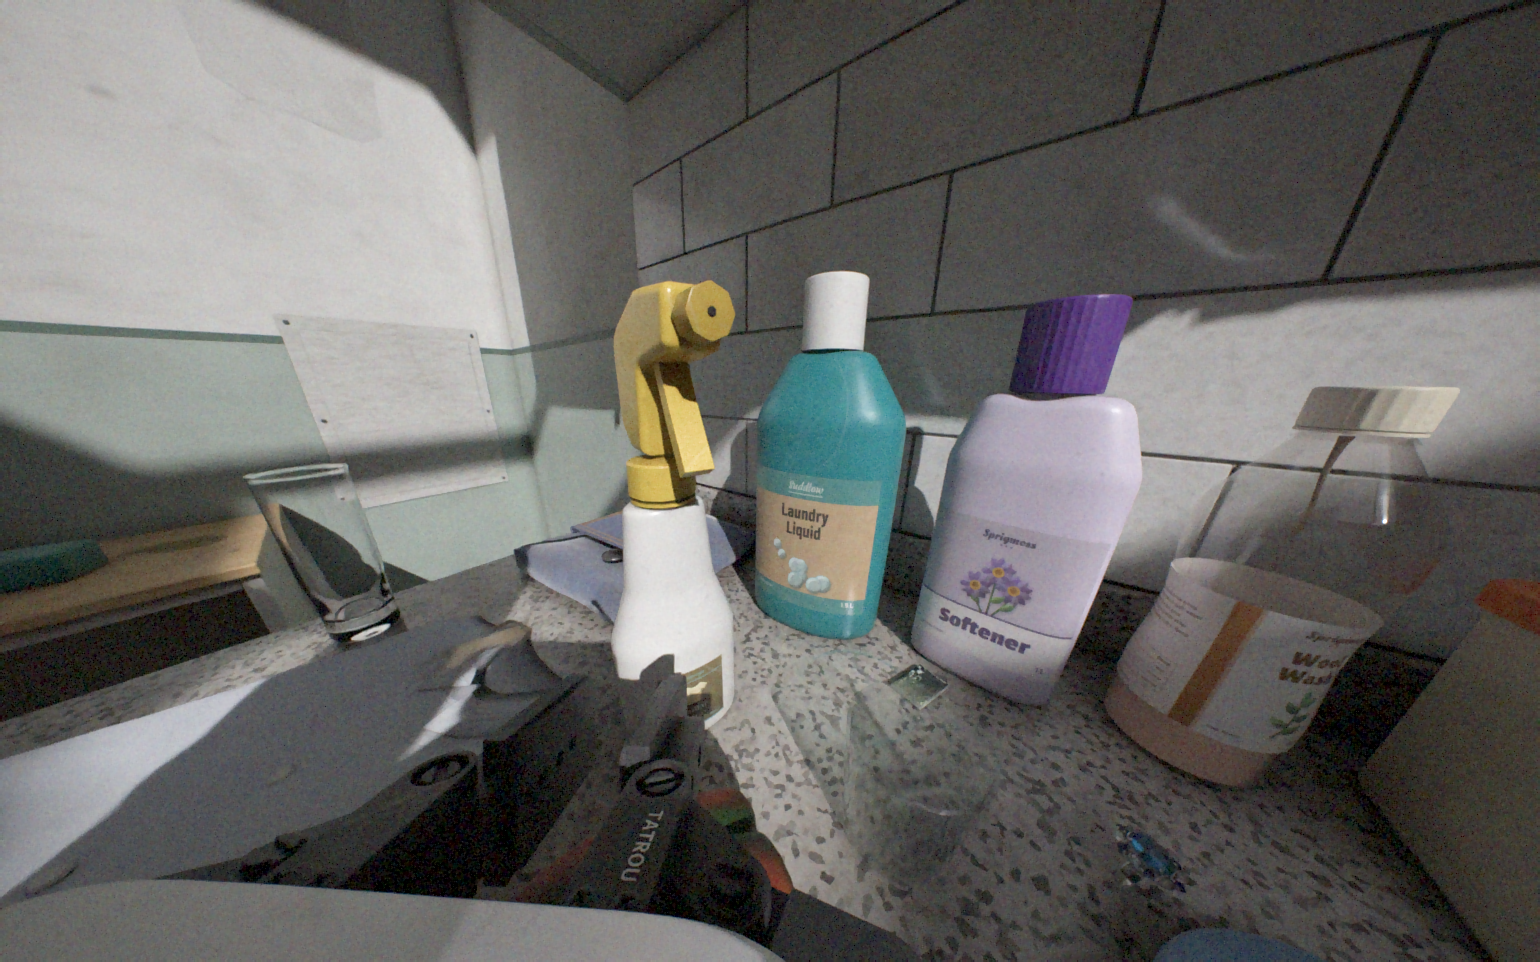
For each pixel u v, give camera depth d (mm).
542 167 563
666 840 51
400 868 56
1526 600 122
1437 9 131
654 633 170
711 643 187
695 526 171
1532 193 129
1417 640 175
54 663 446
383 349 650
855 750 195
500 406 836
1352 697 187
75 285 411
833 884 139
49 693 447
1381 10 138
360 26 539
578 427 719
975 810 164
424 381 710
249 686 211
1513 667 123
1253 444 194
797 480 251
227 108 466
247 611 578
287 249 537
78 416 431
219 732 184
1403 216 148
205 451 516
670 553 165
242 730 187
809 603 277
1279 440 188
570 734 94
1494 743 123
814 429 233
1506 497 149
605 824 53
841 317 219
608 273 532
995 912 130
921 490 324
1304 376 177
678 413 127
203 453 515
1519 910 106
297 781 162
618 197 475
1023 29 204
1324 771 174
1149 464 225
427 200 652
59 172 389
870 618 279
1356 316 162
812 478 244
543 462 883
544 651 269
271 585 439
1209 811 159
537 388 792
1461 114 134
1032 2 198
